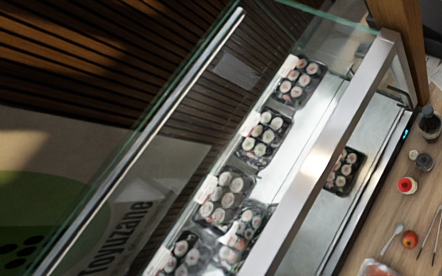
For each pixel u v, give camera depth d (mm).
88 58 1033
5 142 925
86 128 1106
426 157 662
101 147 1179
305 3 1955
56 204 1116
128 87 1194
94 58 1048
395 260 727
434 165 797
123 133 1233
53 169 1064
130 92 1200
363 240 753
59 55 962
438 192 771
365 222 768
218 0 1401
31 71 918
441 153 806
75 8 952
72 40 985
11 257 1055
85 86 1057
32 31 886
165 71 1294
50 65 952
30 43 892
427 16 780
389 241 733
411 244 684
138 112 1259
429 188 777
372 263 700
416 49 526
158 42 1221
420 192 777
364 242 751
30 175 1012
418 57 563
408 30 443
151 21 1167
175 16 1241
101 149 1181
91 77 1062
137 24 1138
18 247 1062
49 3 904
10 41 855
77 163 1125
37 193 1050
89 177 1182
